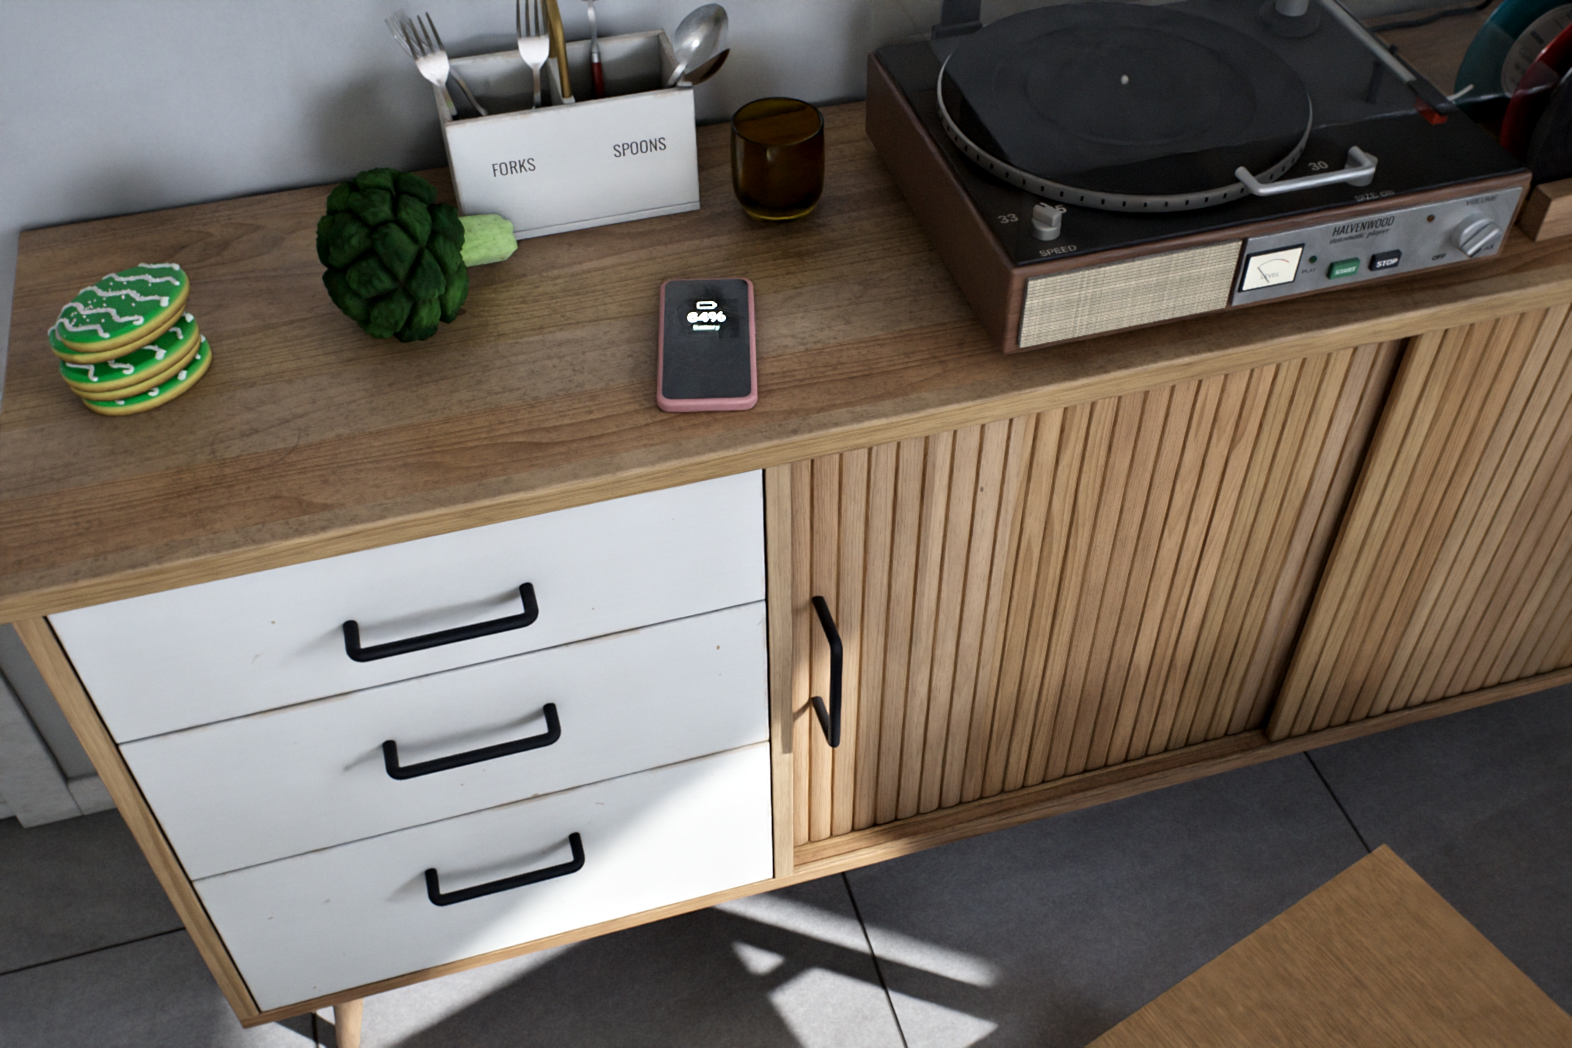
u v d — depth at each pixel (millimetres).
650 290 1229
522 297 1223
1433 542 1472
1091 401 1182
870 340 1183
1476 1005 1178
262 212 1307
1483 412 1351
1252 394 1277
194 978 1675
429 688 1192
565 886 1441
